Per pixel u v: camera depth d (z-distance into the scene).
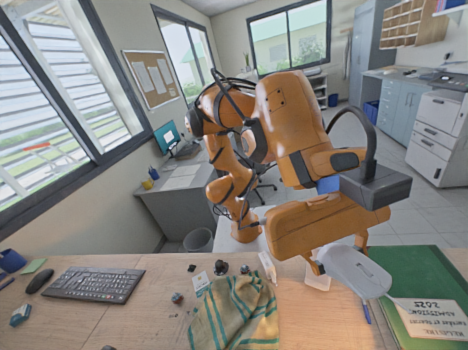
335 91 5.275
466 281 0.487
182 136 2.847
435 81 1.736
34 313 0.721
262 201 2.359
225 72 5.398
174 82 2.781
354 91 4.455
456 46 2.349
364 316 0.491
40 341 0.625
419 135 2.077
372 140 0.156
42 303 0.751
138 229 1.855
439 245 1.488
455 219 1.640
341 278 0.272
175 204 1.814
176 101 2.805
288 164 0.277
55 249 1.196
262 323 0.492
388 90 2.859
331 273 0.288
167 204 1.830
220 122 0.521
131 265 0.813
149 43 2.337
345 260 0.274
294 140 0.267
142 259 0.828
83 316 0.666
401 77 2.653
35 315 0.712
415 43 2.567
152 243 2.017
